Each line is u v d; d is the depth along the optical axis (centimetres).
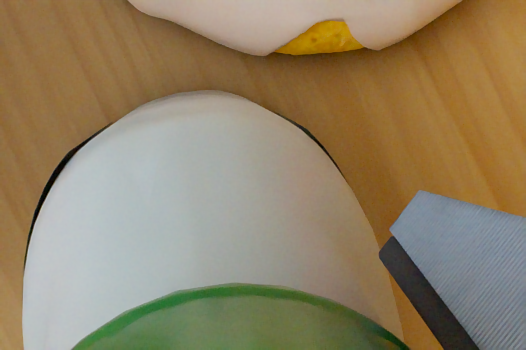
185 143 8.9
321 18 15.4
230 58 16.4
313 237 8.3
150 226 8.3
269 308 6.3
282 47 15.8
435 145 16.7
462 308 6.4
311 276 7.9
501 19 16.6
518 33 16.7
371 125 16.6
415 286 7.1
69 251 8.6
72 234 8.7
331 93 16.6
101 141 9.3
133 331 6.1
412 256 7.2
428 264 7.0
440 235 7.1
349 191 9.4
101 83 16.3
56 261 8.7
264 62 16.5
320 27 15.6
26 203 16.4
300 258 8.0
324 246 8.3
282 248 8.1
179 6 15.4
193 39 16.4
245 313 6.0
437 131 16.7
